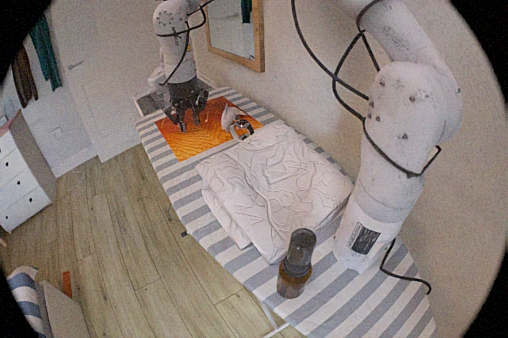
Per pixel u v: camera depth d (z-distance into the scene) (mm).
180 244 1414
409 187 212
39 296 699
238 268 390
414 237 486
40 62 1162
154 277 1251
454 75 260
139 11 1425
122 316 1053
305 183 478
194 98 592
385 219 267
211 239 433
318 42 502
